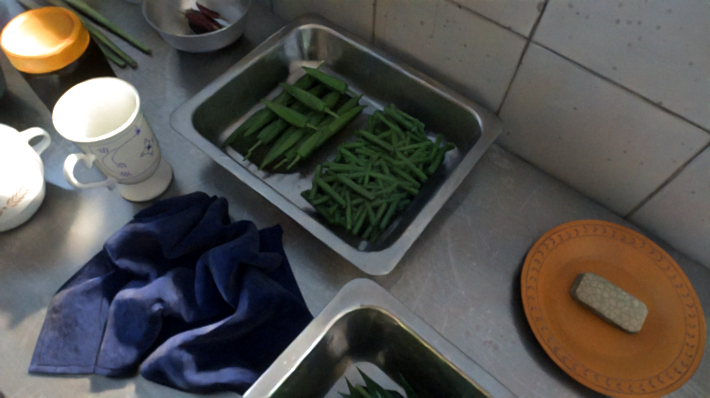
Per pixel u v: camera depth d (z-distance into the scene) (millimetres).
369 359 471
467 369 375
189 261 515
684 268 535
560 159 575
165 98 642
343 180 534
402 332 402
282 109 576
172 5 691
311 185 546
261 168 571
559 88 504
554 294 510
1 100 631
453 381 394
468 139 582
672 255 543
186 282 481
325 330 388
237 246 452
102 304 479
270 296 448
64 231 534
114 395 447
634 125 476
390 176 550
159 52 687
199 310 462
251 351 464
